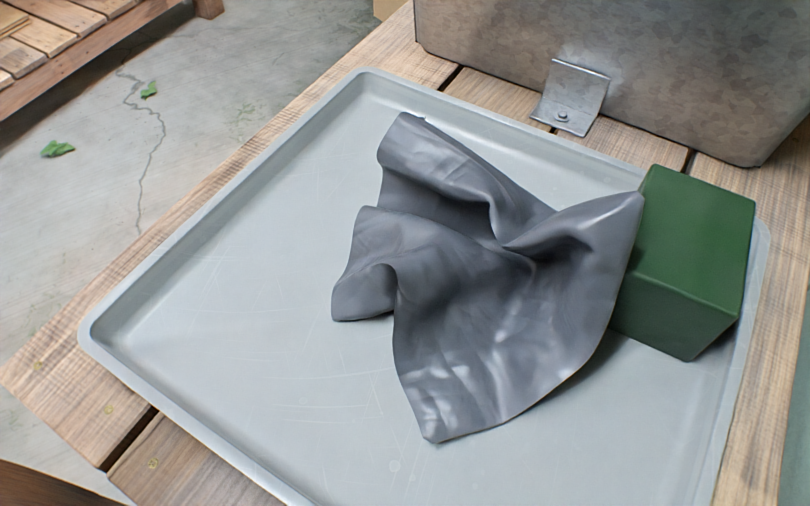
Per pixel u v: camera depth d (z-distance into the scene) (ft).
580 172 1.558
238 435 1.114
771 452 1.100
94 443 1.114
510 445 1.108
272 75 5.373
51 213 4.272
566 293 1.128
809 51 1.249
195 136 4.822
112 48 5.707
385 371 1.206
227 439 1.053
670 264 1.093
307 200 1.518
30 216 4.254
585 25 1.541
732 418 1.147
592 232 1.015
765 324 1.289
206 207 1.392
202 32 5.861
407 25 2.092
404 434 1.121
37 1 5.024
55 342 1.259
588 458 1.090
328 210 1.496
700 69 1.443
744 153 1.560
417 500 1.043
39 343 1.256
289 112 1.772
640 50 1.504
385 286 1.165
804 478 1.134
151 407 1.179
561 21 1.574
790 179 1.595
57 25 4.790
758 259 1.292
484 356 1.219
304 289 1.337
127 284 1.247
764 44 1.292
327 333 1.263
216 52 5.622
